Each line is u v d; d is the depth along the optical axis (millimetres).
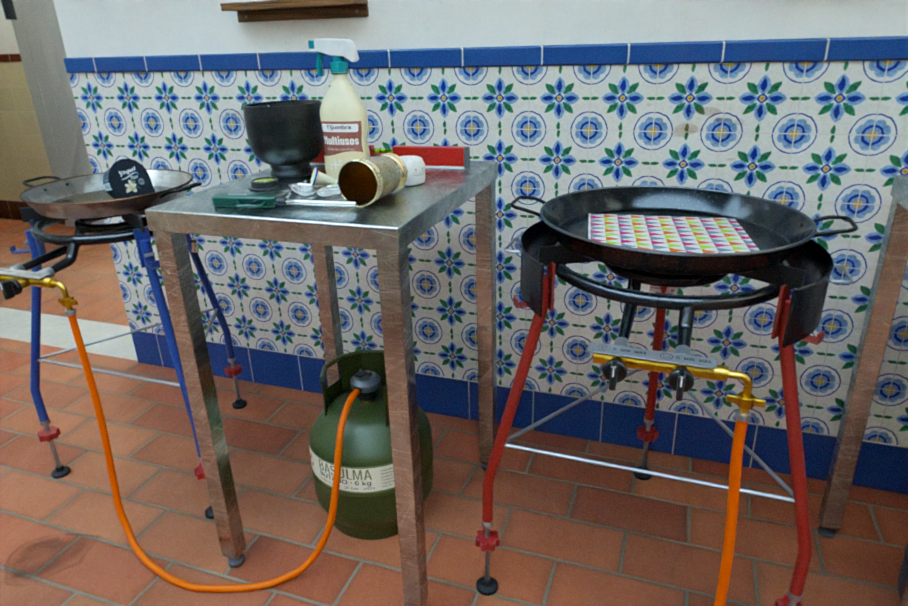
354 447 1445
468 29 1592
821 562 1439
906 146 1364
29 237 1569
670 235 1167
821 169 1434
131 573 1474
